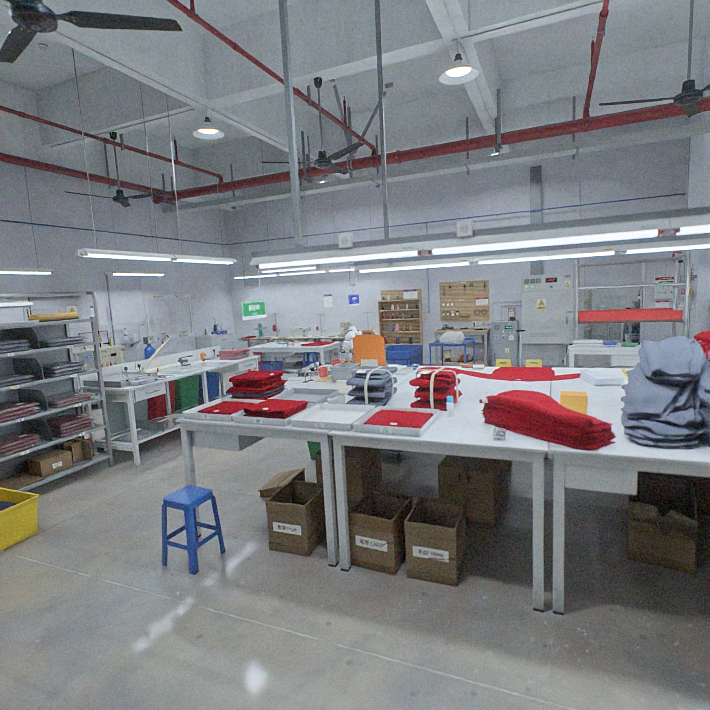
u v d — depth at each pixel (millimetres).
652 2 5426
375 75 6887
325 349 8490
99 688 2142
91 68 6235
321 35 4999
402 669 2156
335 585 2801
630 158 8183
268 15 5206
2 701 2099
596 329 12503
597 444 2305
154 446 5697
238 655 2294
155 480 4607
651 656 2152
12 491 3754
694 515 2775
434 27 4543
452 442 2521
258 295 11636
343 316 10798
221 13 5188
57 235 7762
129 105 6157
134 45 4688
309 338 10608
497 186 9100
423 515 3119
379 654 2252
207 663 2254
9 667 2297
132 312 9149
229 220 11660
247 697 2050
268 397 3859
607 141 6519
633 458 2194
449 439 2569
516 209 9024
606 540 3123
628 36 6164
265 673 2175
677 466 2143
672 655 2152
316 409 3304
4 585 2985
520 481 4123
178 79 5238
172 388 6590
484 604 2563
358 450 3964
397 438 2645
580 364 8967
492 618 2453
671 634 2277
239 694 2068
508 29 4437
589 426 2323
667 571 2762
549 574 2795
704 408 2348
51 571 3114
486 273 9412
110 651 2367
